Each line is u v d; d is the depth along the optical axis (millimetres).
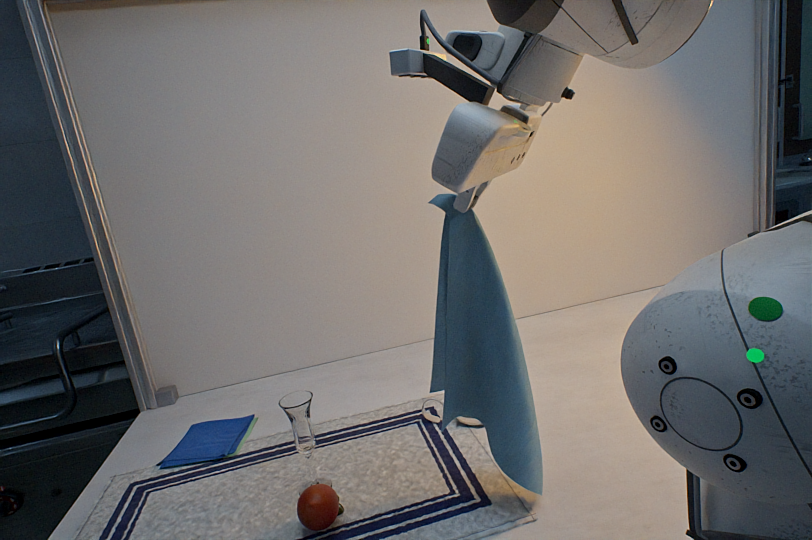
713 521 277
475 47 445
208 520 669
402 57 476
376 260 1195
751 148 1405
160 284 1084
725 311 177
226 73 1038
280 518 650
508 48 423
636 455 672
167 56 1006
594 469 657
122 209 1038
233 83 1045
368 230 1176
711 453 182
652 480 618
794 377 159
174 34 1001
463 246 550
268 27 1042
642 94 1288
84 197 987
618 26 320
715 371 174
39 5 906
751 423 167
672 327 192
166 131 1031
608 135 1286
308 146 1107
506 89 446
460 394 613
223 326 1134
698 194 1390
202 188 1068
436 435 795
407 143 1160
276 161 1096
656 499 585
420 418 858
